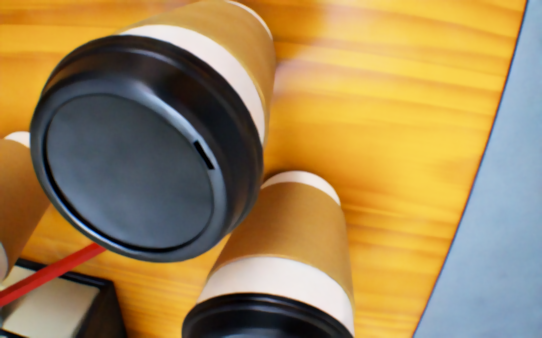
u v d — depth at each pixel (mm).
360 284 266
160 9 192
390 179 224
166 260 122
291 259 161
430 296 263
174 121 95
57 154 110
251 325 137
